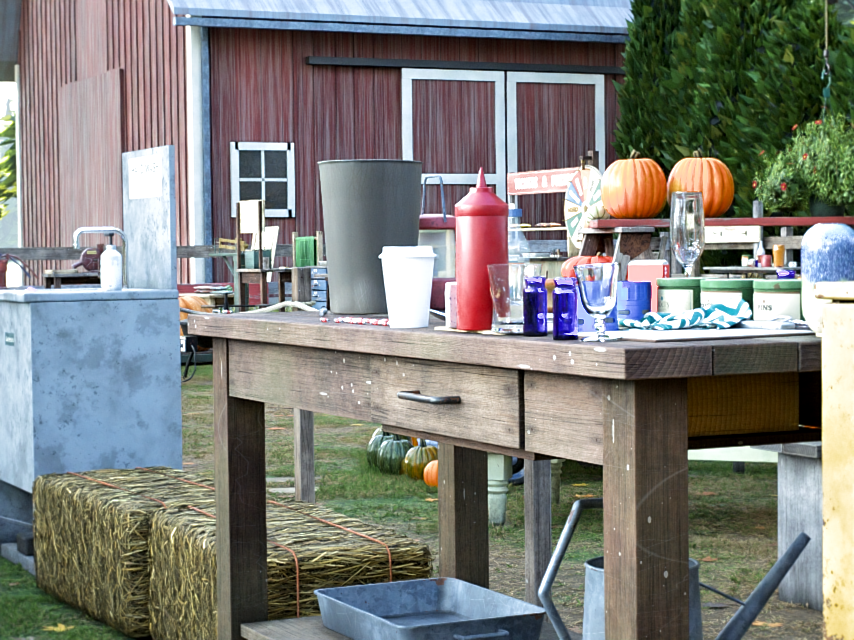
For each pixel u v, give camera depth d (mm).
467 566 4024
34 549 5794
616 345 2419
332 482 8091
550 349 2519
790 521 5235
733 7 24364
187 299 16392
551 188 16819
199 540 4364
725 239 22814
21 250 20580
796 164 9147
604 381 2472
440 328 2933
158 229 6066
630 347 2366
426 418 2953
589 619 2921
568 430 2570
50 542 5402
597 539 6416
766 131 23406
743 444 2844
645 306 3141
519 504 7279
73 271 19970
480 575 4038
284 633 3702
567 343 2486
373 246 3688
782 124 23211
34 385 5768
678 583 2444
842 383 2209
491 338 2672
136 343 5902
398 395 2946
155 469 5655
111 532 4936
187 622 4467
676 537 2441
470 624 3456
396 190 3690
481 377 2781
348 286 3714
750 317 2781
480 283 2800
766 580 3046
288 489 7880
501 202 2812
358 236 3685
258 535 3818
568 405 2569
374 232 3683
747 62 24107
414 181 3736
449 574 4038
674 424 2435
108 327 5863
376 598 3829
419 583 3873
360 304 3712
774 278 22172
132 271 6331
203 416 11302
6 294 5941
